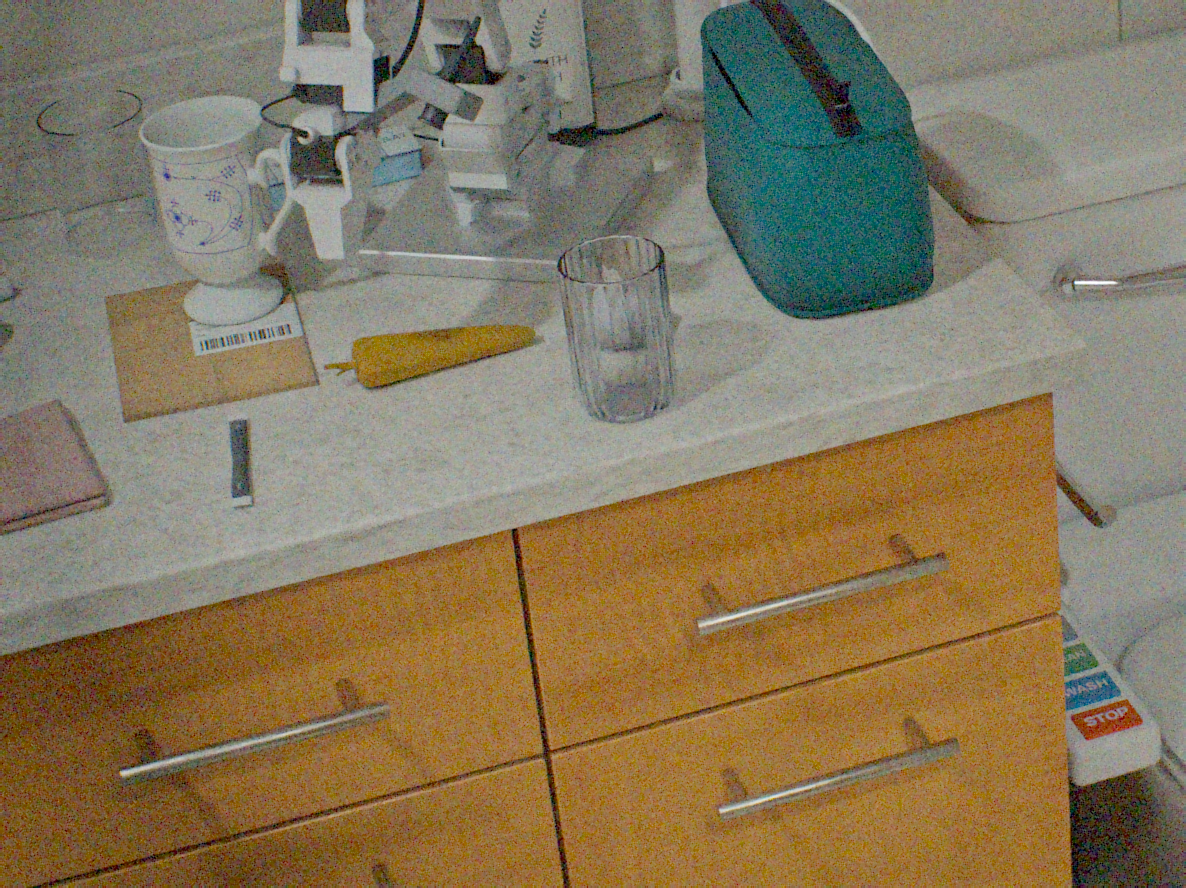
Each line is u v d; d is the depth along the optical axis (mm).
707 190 2145
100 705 1807
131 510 1820
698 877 2032
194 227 1977
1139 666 2309
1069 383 1944
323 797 1894
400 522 1803
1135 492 2460
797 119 1941
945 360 1926
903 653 2018
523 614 1894
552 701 1928
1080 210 2320
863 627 1996
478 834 1950
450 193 2112
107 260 2125
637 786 1981
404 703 1887
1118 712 2221
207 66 2204
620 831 1992
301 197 1822
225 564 1770
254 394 1935
